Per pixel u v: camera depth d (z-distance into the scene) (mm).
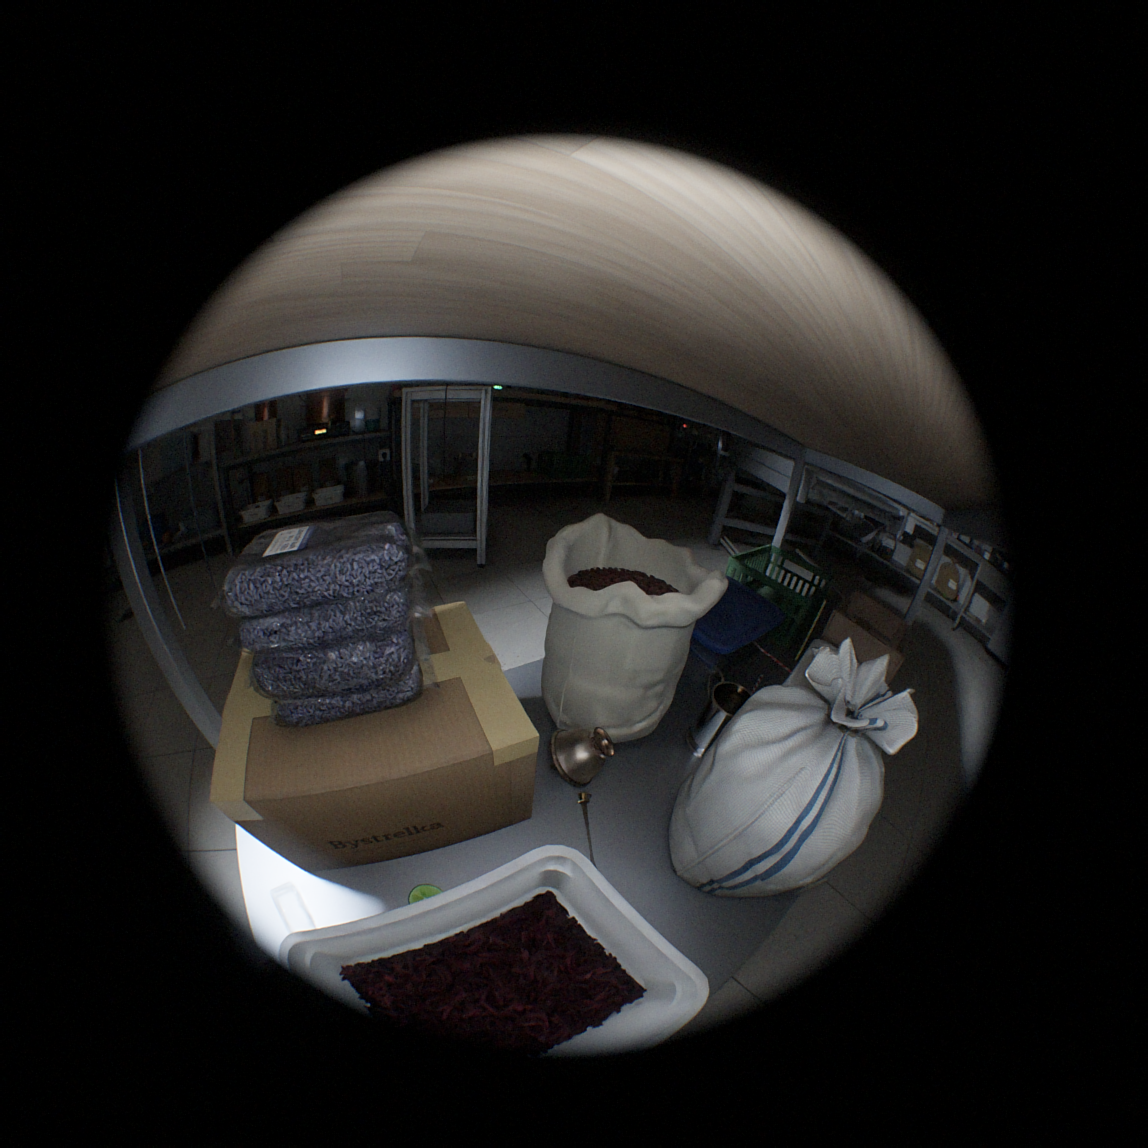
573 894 284
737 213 50
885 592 2063
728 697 543
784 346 175
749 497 4052
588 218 79
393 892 280
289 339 192
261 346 177
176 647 266
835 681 187
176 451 870
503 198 64
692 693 674
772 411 511
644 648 423
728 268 97
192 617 920
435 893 293
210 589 1132
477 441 2714
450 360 332
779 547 1193
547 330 292
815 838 168
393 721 296
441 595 1345
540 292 181
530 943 226
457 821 328
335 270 97
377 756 257
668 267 115
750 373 299
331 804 222
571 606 413
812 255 54
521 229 92
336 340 244
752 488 1988
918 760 616
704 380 427
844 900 327
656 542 582
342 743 259
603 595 384
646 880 336
